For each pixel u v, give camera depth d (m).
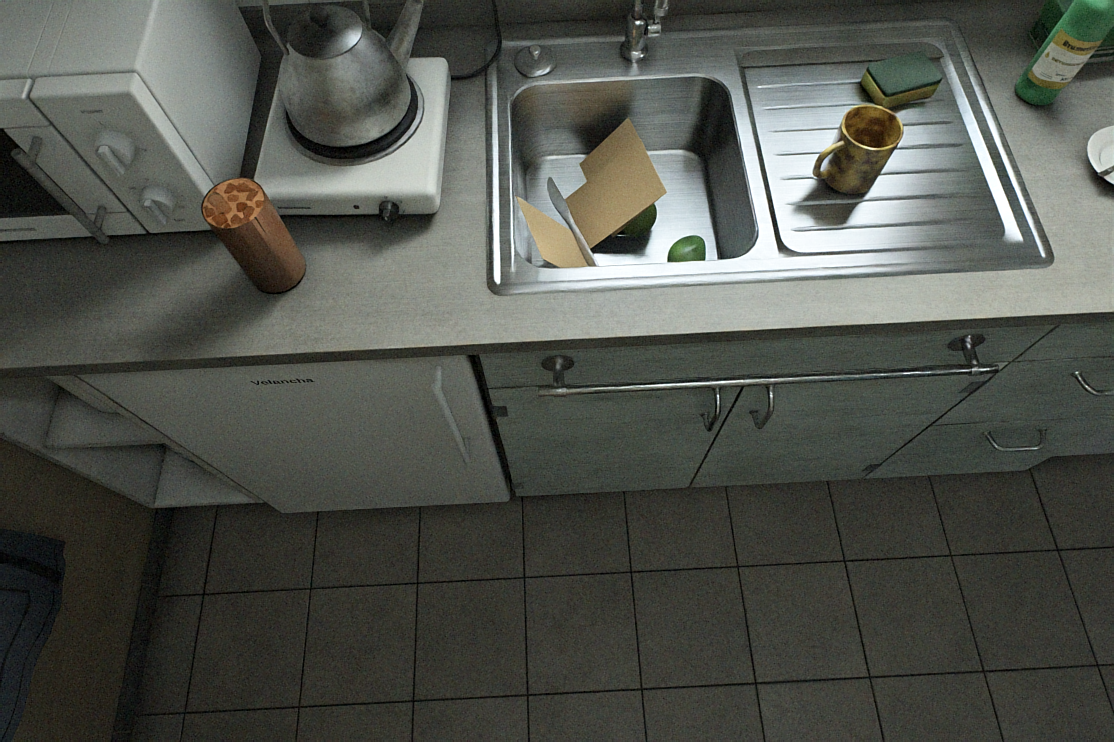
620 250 1.148
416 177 0.950
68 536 1.375
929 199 0.999
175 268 0.970
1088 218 0.975
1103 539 1.672
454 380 1.057
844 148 0.944
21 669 1.097
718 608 1.623
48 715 1.298
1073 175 1.007
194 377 1.007
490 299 0.939
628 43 1.097
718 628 1.605
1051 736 1.500
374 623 1.624
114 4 0.815
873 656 1.573
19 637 1.097
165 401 1.076
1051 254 0.947
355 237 0.986
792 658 1.575
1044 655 1.567
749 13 1.161
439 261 0.966
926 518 1.701
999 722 1.514
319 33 0.871
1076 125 1.046
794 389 1.140
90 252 0.984
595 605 1.631
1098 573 1.639
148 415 1.121
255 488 1.498
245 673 1.584
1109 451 1.726
